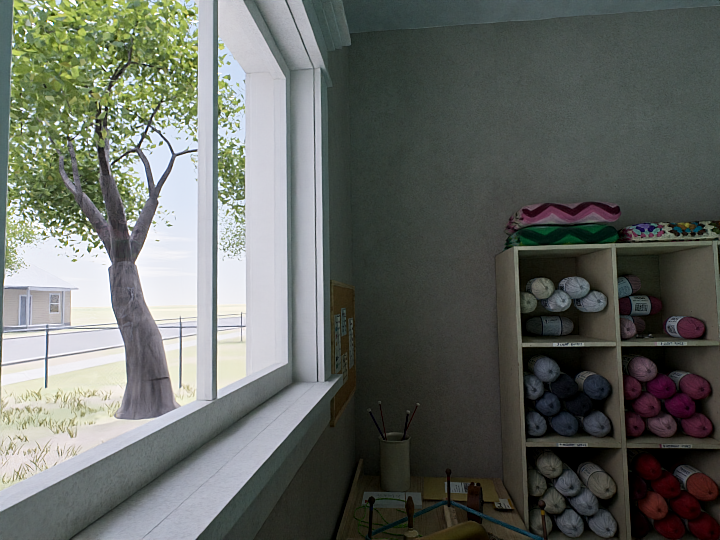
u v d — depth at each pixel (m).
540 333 1.920
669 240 1.651
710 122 2.005
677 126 2.018
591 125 2.054
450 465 2.022
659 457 1.913
